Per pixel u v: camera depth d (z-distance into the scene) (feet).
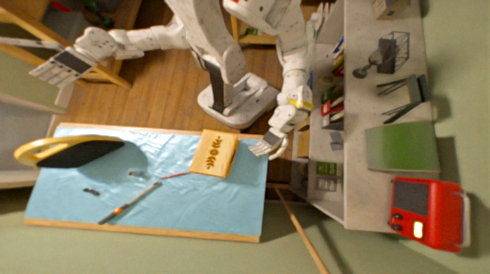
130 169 2.170
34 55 4.019
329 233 2.500
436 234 1.358
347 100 2.139
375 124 2.069
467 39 1.850
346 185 1.926
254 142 2.230
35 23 2.914
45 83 4.613
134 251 1.675
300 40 1.650
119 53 1.860
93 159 2.126
